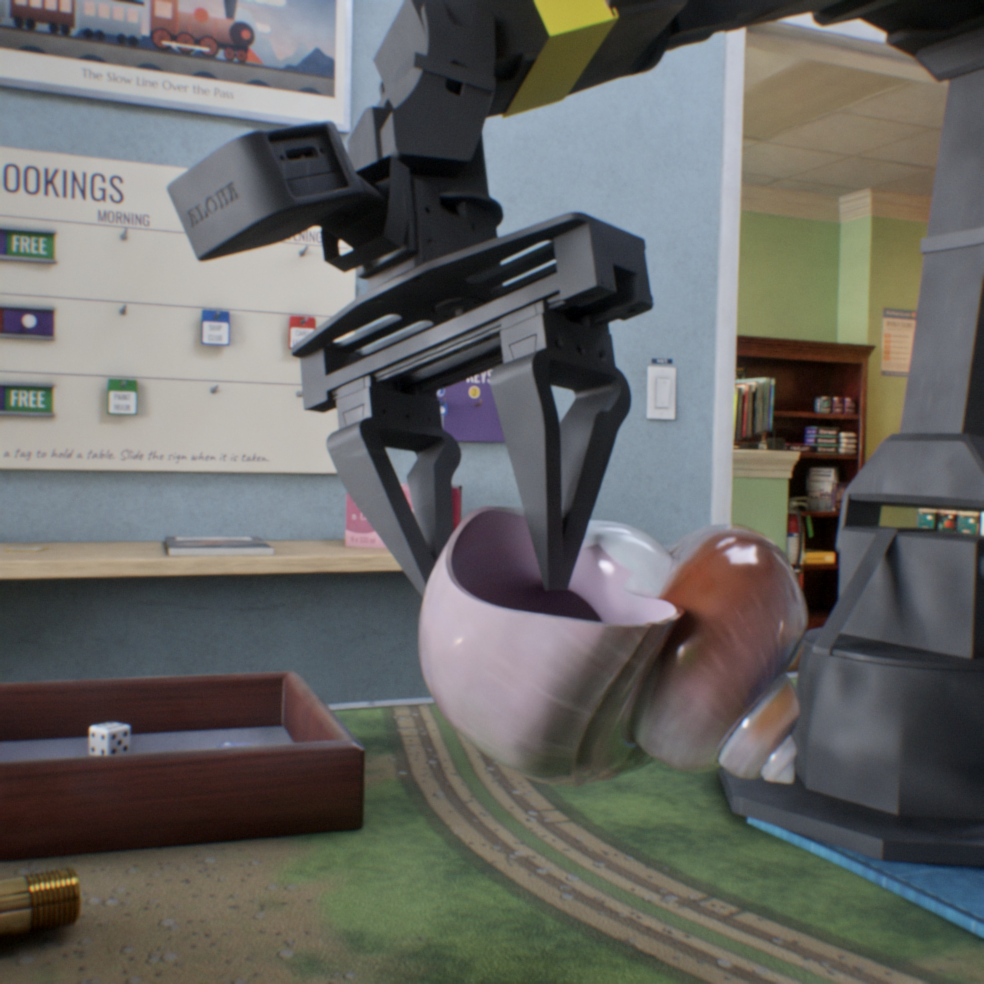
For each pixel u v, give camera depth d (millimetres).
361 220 401
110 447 2108
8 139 2042
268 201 346
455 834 552
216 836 531
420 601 2384
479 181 434
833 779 581
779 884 497
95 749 637
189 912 453
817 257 7502
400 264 406
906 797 553
